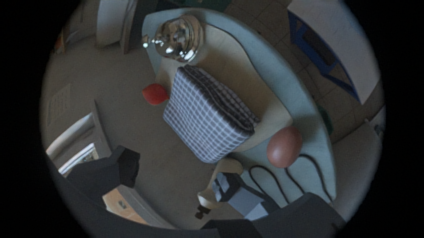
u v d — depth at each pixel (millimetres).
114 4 195
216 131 173
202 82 187
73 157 199
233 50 168
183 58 221
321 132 122
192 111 194
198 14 167
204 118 177
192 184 451
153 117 507
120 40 524
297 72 710
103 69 420
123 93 460
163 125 518
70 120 206
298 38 483
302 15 139
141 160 388
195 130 209
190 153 524
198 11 163
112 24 312
